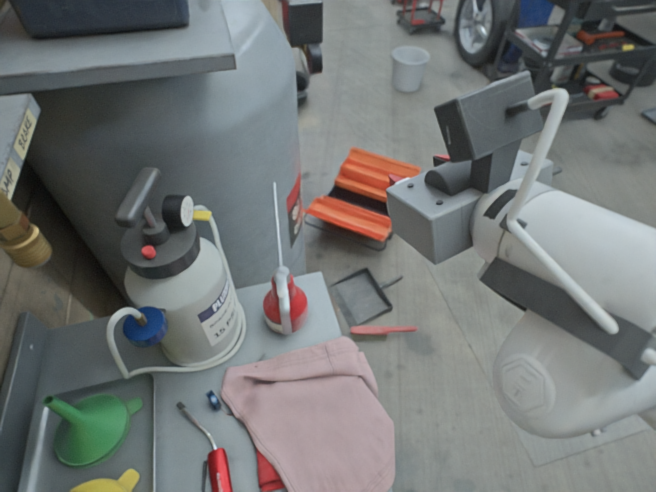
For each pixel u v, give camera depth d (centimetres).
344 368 72.7
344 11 413.0
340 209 205.6
